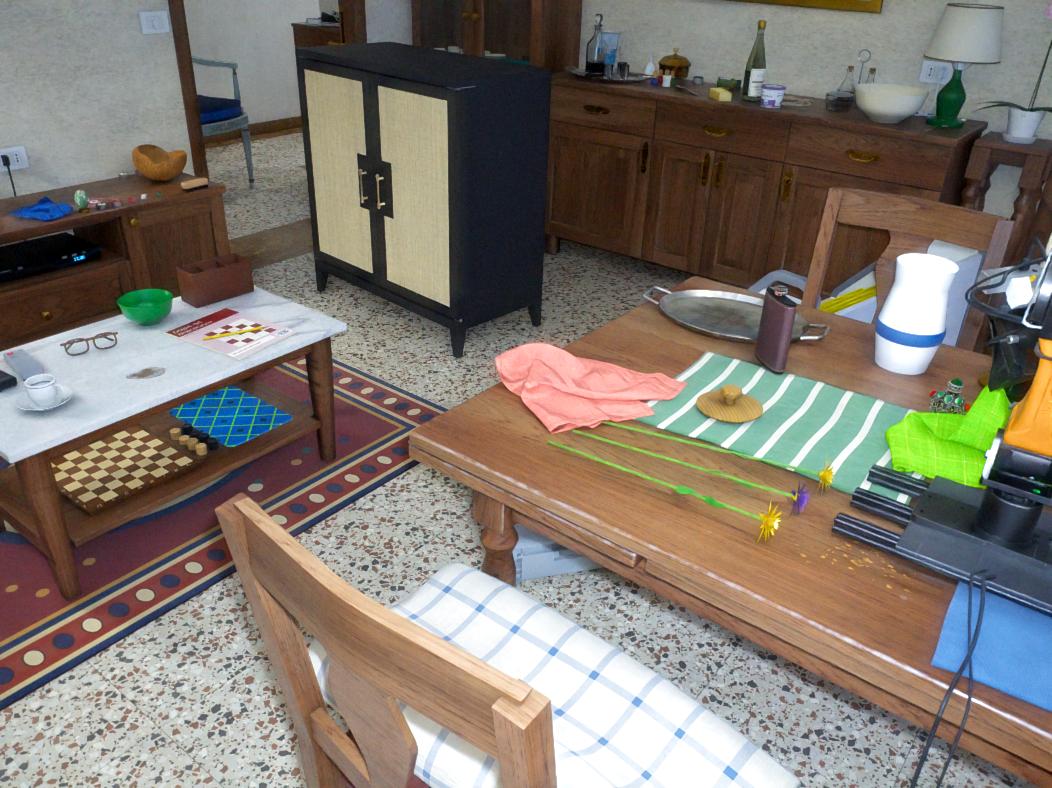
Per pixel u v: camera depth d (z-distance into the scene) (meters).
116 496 2.086
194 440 2.305
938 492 1.128
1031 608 0.971
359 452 2.601
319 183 3.452
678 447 1.259
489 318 3.244
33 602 1.986
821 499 1.155
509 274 3.238
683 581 1.055
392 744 0.808
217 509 0.844
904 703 1.014
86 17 3.174
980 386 1.472
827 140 3.199
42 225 2.846
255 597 0.898
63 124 3.230
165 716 1.723
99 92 3.297
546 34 3.954
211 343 2.204
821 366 1.518
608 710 1.105
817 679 1.874
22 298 2.883
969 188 3.139
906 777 1.661
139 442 2.303
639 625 2.000
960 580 1.009
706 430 1.298
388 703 0.761
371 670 0.738
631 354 1.533
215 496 2.376
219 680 1.810
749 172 3.432
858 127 3.102
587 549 1.255
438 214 3.001
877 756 1.702
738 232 3.557
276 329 2.294
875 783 1.647
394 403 2.875
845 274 3.344
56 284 2.959
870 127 3.076
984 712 0.855
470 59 3.156
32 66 3.083
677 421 1.320
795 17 3.532
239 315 2.366
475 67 2.979
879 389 1.448
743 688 1.843
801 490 1.113
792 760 1.686
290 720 1.726
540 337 3.398
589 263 4.180
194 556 2.150
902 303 1.455
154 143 3.536
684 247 3.744
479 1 4.068
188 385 2.016
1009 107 3.058
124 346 2.181
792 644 1.085
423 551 2.208
